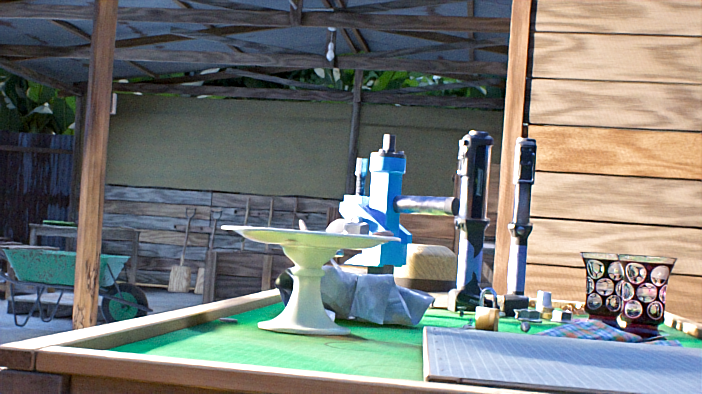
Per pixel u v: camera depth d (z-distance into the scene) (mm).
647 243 3901
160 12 8722
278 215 13009
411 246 2227
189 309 1417
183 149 13352
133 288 7612
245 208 13513
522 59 3973
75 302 4296
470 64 10196
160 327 1211
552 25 3982
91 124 4285
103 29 4283
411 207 1874
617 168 3926
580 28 3962
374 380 824
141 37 11214
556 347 1193
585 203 3947
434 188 12735
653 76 3908
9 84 18608
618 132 3928
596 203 3939
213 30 11063
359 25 8401
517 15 3981
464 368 923
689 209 3876
